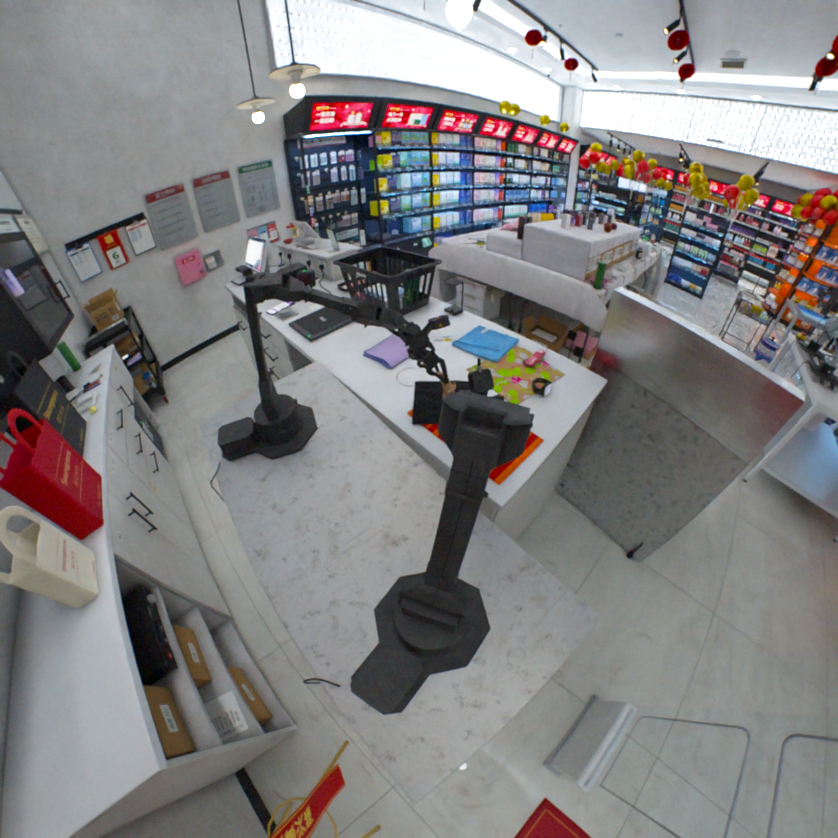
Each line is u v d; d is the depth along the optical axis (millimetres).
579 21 2154
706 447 889
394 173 3553
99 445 897
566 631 483
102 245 1783
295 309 1546
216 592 1222
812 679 720
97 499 693
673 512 1105
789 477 1350
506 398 1004
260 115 1150
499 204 5241
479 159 3890
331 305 681
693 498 997
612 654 1069
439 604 403
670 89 3131
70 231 1544
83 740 292
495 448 318
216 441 857
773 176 3736
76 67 999
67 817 205
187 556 1179
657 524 1202
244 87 1844
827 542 1164
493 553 619
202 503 1731
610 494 1409
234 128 2041
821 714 617
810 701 665
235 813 547
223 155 2140
